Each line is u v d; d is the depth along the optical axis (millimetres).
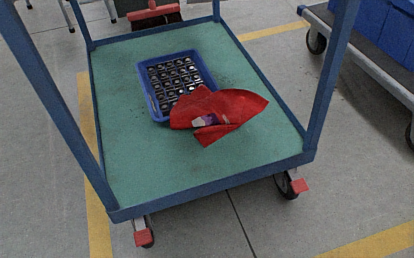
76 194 1038
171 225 947
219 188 814
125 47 1251
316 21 1298
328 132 1152
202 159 862
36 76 455
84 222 970
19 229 967
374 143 1107
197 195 805
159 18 1664
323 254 865
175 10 1634
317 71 1387
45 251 916
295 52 1490
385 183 1000
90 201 1017
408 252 857
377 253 859
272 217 945
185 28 1320
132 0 1764
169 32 1307
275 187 1013
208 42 1240
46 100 487
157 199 761
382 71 1059
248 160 851
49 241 935
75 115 1289
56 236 944
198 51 1204
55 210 1003
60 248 919
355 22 1216
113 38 1266
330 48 619
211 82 1042
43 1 2011
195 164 852
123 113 1000
